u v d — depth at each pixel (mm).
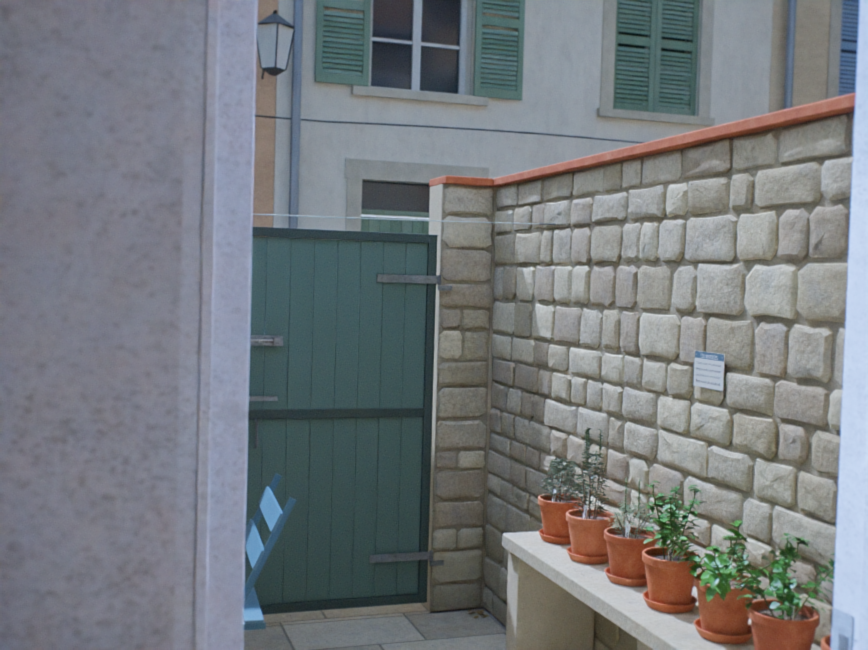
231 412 1123
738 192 2857
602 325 3650
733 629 2545
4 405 800
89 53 808
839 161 2466
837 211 2472
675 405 3160
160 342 835
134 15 818
